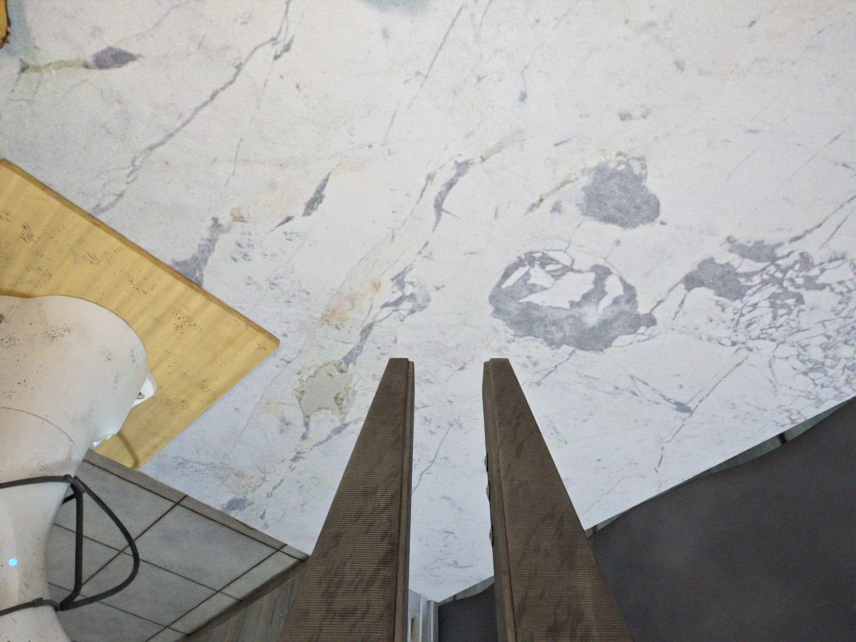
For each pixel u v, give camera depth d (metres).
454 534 0.983
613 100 0.568
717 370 0.768
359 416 0.823
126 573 2.498
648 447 0.854
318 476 0.899
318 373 0.777
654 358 0.757
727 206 0.632
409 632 1.061
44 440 0.594
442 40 0.539
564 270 0.681
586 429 0.834
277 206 0.637
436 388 0.790
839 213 0.635
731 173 0.610
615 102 0.570
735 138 0.589
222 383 0.772
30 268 0.671
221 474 0.898
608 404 0.805
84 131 0.591
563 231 0.652
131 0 0.521
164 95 0.569
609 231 0.651
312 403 0.809
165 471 0.896
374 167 0.610
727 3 0.518
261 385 0.790
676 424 0.826
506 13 0.525
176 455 0.874
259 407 0.814
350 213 0.641
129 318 0.711
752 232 0.650
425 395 0.798
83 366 0.660
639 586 0.863
